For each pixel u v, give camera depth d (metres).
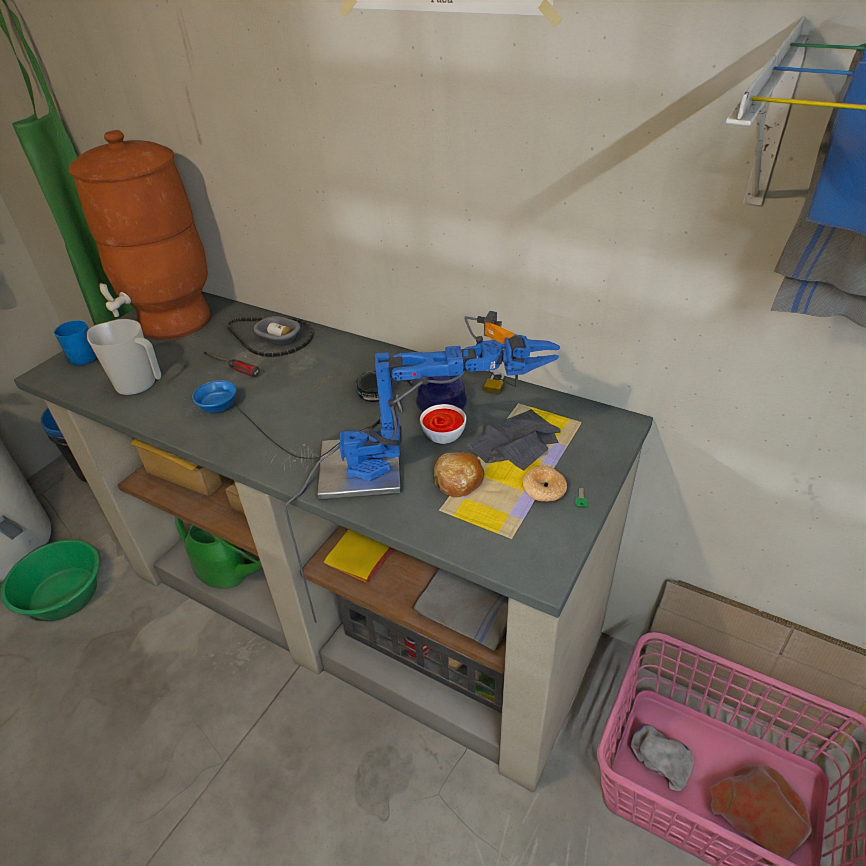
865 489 1.318
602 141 1.181
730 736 1.760
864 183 0.777
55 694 1.944
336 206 1.569
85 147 1.902
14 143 2.061
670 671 1.766
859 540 1.392
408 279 1.589
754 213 1.125
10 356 2.464
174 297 1.722
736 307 1.234
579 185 1.248
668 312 1.307
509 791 1.684
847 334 1.164
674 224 1.202
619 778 1.450
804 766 1.688
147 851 1.616
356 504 1.302
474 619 1.517
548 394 1.545
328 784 1.717
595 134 1.180
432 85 1.277
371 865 1.572
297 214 1.645
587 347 1.449
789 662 1.655
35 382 1.679
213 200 1.766
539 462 1.368
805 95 0.996
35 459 2.676
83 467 1.918
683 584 1.713
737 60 1.012
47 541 2.341
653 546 1.701
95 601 2.193
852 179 0.780
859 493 1.329
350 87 1.368
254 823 1.653
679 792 1.660
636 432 1.428
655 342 1.360
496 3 1.135
